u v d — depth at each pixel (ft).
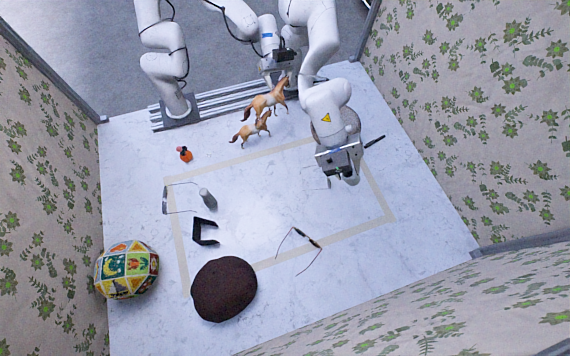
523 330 1.046
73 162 3.233
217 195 3.660
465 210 3.460
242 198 3.646
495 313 1.321
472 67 2.809
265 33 3.007
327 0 2.258
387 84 4.241
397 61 3.870
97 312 2.854
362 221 3.531
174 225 3.469
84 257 2.912
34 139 2.695
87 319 2.676
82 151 3.501
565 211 2.370
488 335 1.114
